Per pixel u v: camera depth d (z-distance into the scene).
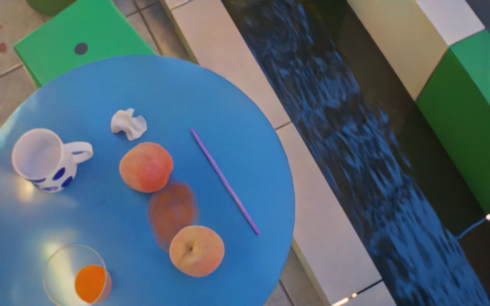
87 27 1.370
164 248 0.899
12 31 1.860
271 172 0.944
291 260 1.613
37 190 0.929
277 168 0.946
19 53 1.348
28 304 0.865
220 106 0.982
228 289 0.879
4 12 1.887
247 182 0.938
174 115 0.976
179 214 0.918
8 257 0.890
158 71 1.004
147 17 1.876
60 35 1.363
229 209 0.922
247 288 0.880
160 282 0.882
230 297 0.875
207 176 0.941
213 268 0.840
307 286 1.588
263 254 0.898
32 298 0.869
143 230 0.909
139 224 0.912
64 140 0.960
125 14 1.881
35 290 0.873
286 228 0.913
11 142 0.957
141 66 1.007
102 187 0.932
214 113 0.978
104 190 0.931
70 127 0.968
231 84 0.998
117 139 0.961
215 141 0.961
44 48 1.351
